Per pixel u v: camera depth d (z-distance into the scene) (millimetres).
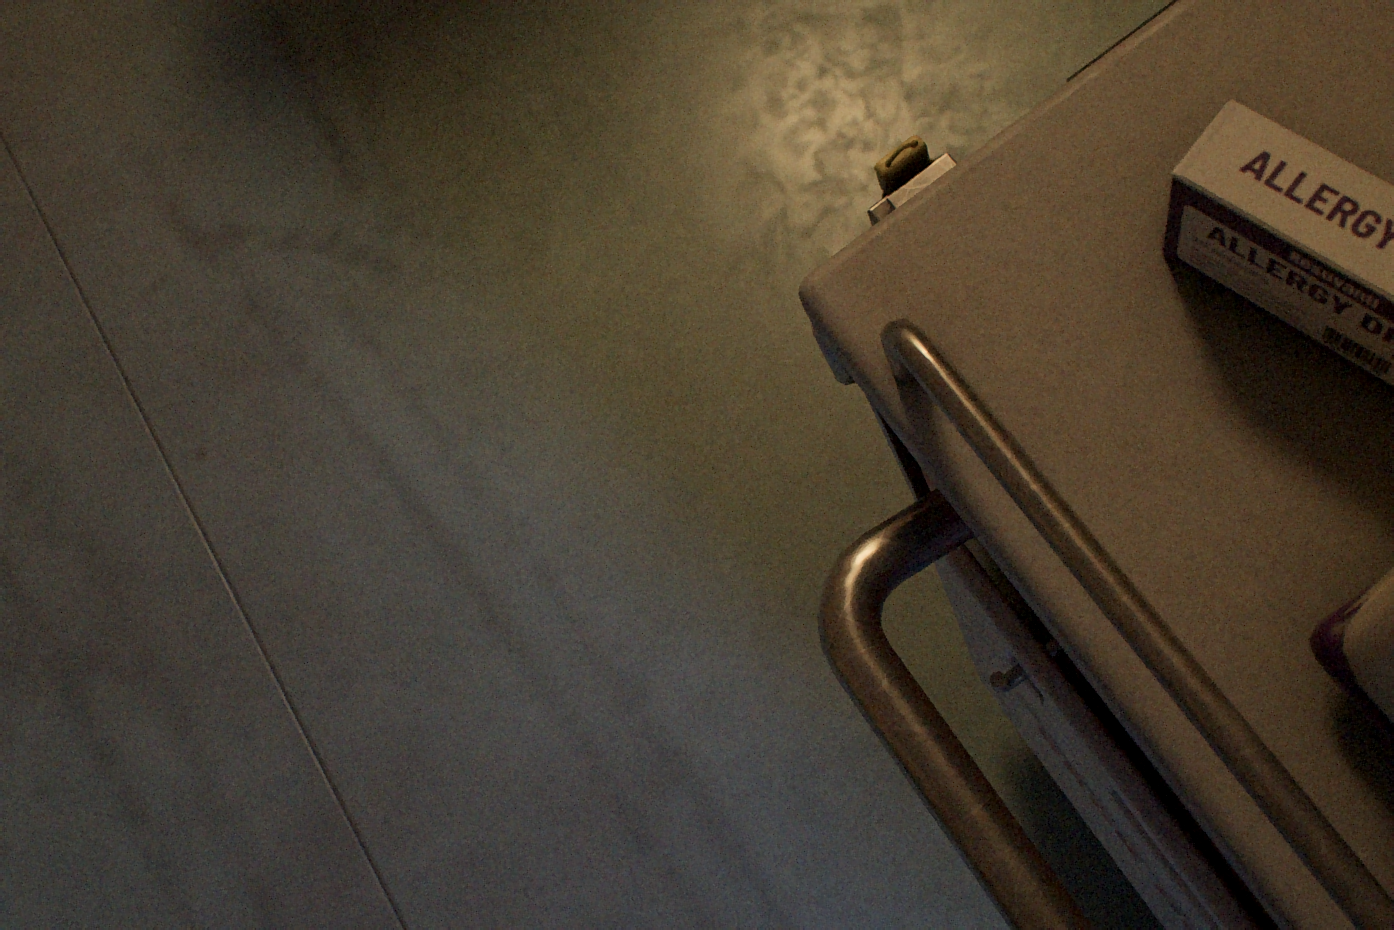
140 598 1636
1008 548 452
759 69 1604
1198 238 433
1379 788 403
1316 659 397
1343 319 412
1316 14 472
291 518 1610
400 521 1570
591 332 1570
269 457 1641
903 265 488
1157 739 424
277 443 1643
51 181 1852
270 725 1544
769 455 1472
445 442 1582
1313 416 436
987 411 409
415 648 1522
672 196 1590
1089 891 1273
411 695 1508
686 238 1570
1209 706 369
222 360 1697
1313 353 442
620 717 1438
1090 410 456
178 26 1866
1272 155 403
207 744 1559
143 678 1605
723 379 1510
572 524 1512
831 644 519
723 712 1410
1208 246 433
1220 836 416
